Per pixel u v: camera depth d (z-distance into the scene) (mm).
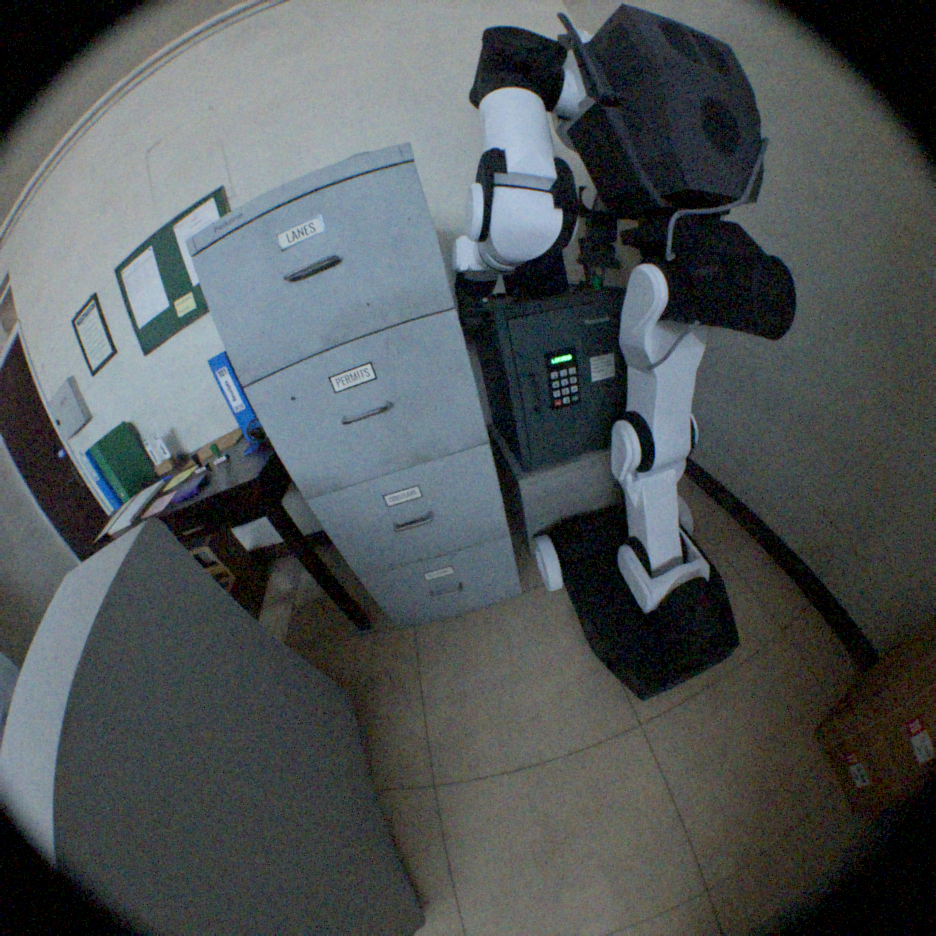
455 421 696
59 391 768
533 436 980
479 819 527
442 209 921
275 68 410
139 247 665
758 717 479
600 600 845
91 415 945
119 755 129
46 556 1043
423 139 752
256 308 492
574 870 341
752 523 953
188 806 164
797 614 643
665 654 633
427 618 1067
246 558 1367
